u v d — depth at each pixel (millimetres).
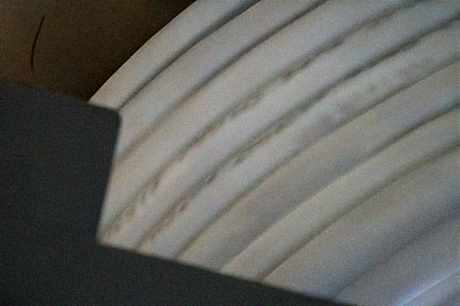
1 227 50
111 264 51
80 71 166
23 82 164
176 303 50
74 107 60
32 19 158
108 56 166
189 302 51
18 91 60
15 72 163
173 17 165
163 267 52
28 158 56
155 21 165
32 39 160
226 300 52
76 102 61
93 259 51
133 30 164
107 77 168
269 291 53
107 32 163
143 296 50
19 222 51
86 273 50
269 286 53
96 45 164
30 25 159
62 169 56
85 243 51
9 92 59
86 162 57
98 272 50
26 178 55
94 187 56
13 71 163
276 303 53
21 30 159
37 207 54
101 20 162
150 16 164
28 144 57
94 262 51
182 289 51
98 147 58
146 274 51
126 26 164
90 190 56
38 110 59
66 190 55
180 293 51
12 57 161
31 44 161
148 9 163
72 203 55
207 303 51
